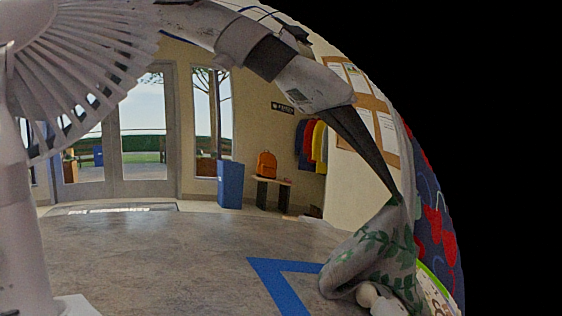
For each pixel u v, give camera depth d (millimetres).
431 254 261
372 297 179
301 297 222
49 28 56
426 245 277
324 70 84
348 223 1229
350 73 475
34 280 90
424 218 259
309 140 2455
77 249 327
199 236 346
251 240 335
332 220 1413
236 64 151
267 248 314
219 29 113
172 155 3354
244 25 96
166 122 3074
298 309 207
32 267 88
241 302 220
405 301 175
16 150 67
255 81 2403
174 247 317
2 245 79
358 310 200
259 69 141
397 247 175
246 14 1027
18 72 66
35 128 83
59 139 93
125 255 304
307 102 152
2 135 64
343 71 540
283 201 3218
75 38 62
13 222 77
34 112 95
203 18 107
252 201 3512
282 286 238
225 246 317
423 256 299
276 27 1072
